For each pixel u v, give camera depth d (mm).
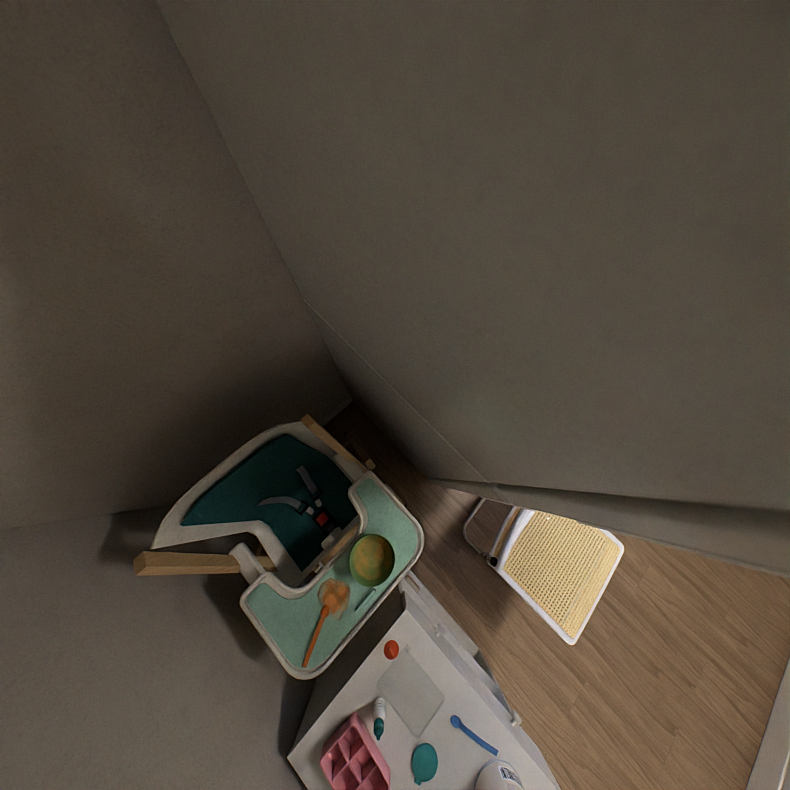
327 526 933
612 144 95
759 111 71
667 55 75
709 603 1475
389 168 177
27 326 365
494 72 105
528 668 1322
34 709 425
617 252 116
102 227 350
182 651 656
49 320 378
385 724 666
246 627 855
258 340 709
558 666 1334
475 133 125
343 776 628
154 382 571
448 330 261
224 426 879
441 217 173
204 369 646
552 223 127
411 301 276
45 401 446
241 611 885
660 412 153
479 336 231
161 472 809
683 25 71
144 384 557
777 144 72
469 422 393
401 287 272
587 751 1239
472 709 687
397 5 114
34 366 402
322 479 988
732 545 181
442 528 1495
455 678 705
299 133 223
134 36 271
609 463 218
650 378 143
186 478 936
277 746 669
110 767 442
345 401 1596
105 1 248
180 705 576
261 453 679
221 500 678
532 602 1043
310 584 716
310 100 188
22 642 466
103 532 716
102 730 465
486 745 661
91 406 509
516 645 1348
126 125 306
